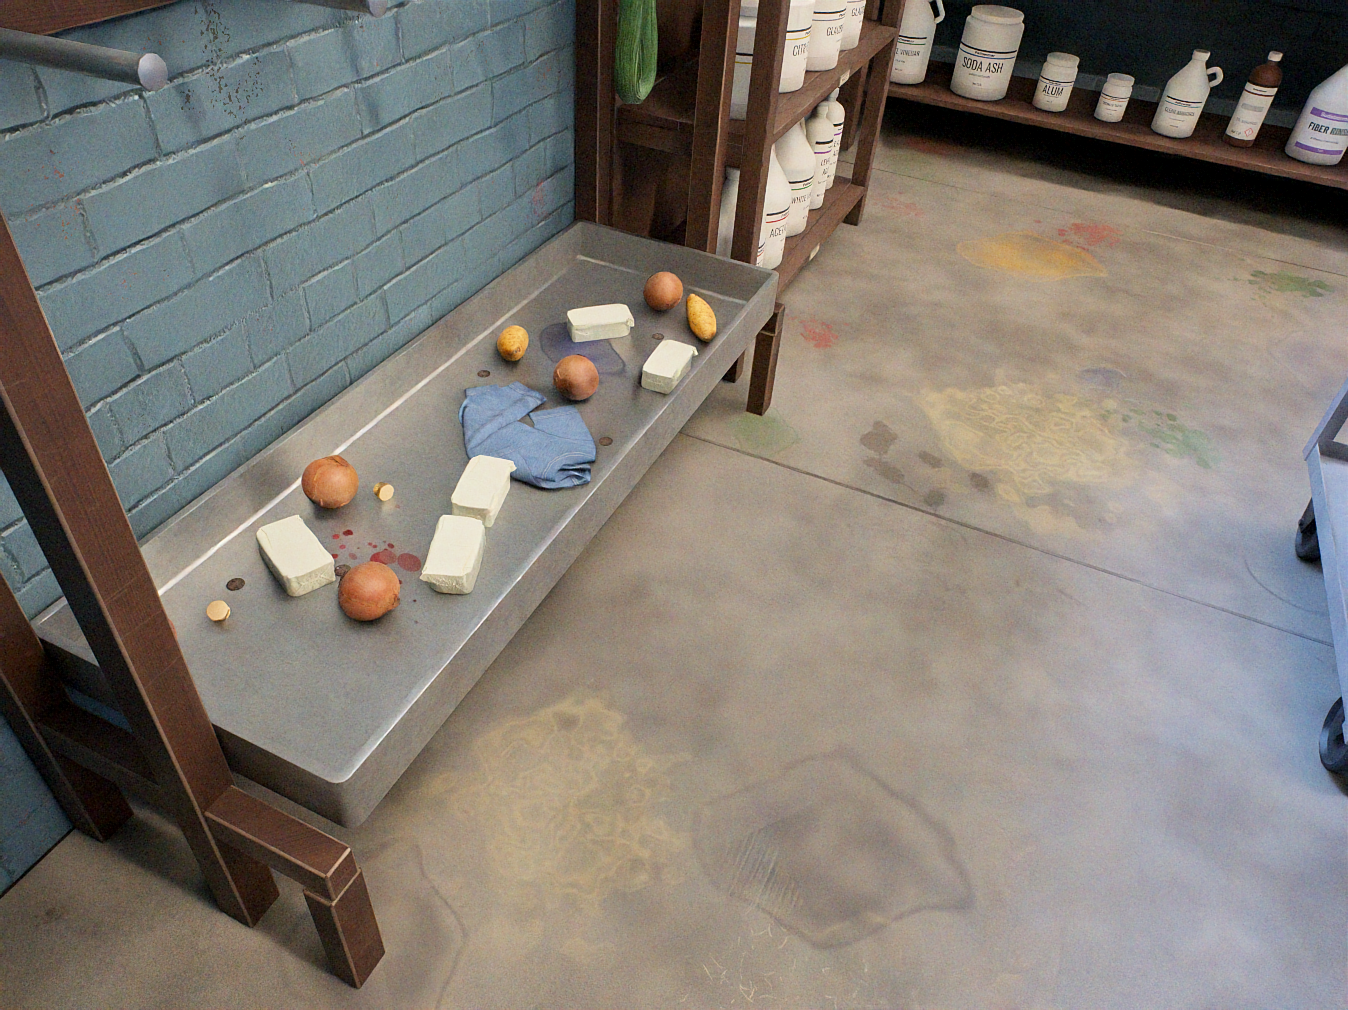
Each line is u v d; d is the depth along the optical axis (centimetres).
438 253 158.1
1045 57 339.7
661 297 179.5
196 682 111.9
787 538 176.5
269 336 129.1
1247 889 129.0
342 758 105.4
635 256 193.5
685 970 116.2
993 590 169.5
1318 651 163.3
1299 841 135.1
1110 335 242.0
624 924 120.0
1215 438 210.1
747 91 183.2
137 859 122.4
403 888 121.7
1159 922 124.7
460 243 162.9
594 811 131.7
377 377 149.3
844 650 156.7
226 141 112.6
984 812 135.4
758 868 126.8
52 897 118.1
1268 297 263.8
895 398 214.0
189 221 111.5
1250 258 282.5
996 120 358.3
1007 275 263.9
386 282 148.1
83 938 114.6
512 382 162.9
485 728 140.8
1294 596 173.3
